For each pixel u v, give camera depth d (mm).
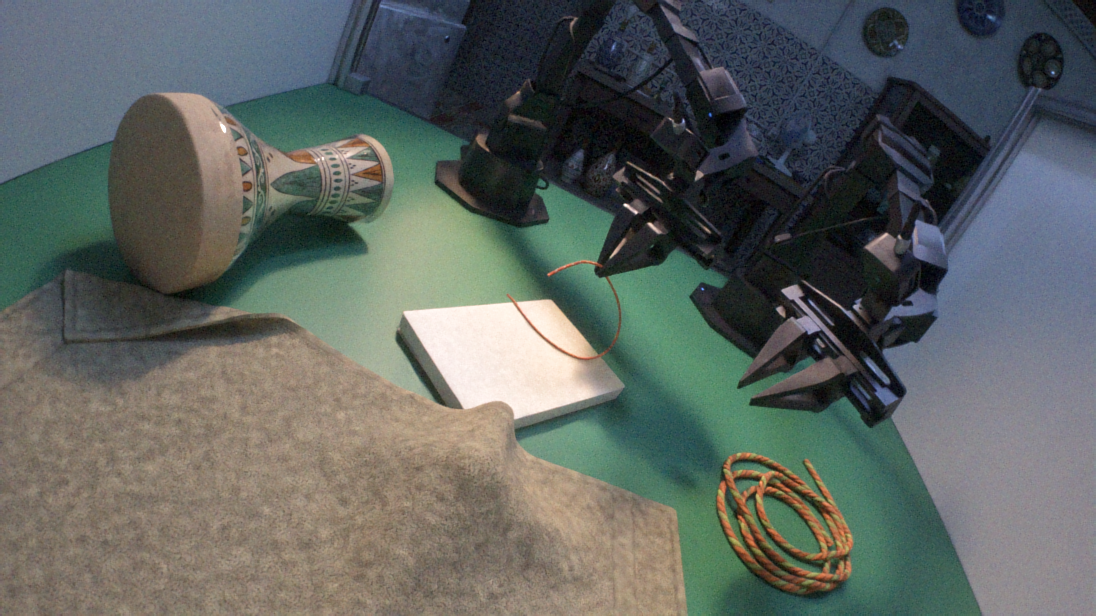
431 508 339
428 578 318
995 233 870
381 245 638
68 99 433
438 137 1036
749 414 716
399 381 476
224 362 390
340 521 336
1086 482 502
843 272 3142
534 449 486
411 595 306
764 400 424
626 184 591
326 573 303
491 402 446
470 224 790
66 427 274
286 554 299
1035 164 806
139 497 273
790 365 467
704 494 539
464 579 331
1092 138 668
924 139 2980
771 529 526
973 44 2641
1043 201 762
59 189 430
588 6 716
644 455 548
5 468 227
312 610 278
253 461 338
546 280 757
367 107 1005
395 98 1719
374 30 1485
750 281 910
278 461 349
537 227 892
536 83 800
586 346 626
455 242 726
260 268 502
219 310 405
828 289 3218
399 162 857
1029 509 576
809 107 3067
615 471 510
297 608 276
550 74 786
